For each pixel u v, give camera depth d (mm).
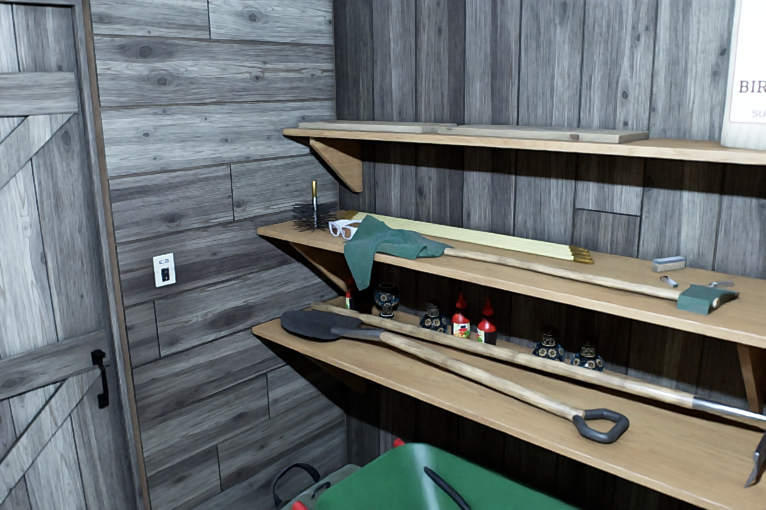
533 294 1429
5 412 1682
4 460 1680
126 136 1729
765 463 1302
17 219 1635
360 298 2250
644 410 1542
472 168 1950
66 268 1754
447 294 2115
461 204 2005
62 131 1687
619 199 1656
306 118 2208
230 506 2217
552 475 1970
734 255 1489
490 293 1996
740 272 1486
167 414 1966
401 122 2004
